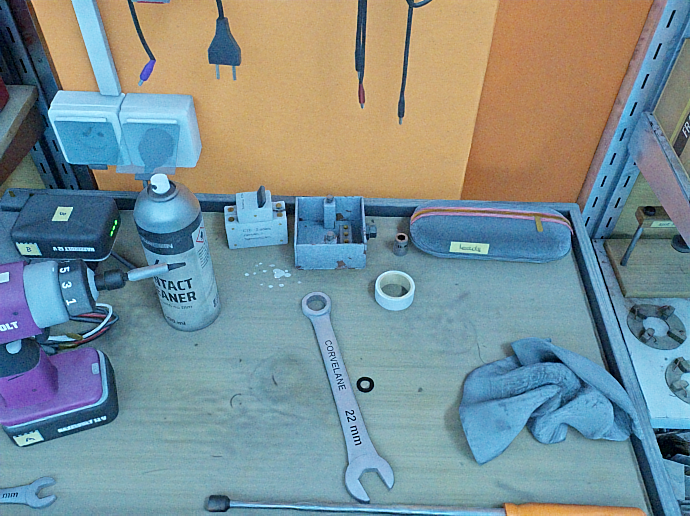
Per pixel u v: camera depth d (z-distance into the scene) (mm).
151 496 630
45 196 764
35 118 1042
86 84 815
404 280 806
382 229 885
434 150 883
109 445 664
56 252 738
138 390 708
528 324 781
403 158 894
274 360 737
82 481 639
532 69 1037
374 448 661
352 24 750
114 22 754
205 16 746
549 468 658
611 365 737
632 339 1092
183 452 661
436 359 744
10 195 843
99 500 627
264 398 704
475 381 706
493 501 634
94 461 653
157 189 631
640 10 964
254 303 793
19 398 627
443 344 758
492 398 687
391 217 901
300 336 761
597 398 661
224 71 798
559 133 1127
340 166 905
